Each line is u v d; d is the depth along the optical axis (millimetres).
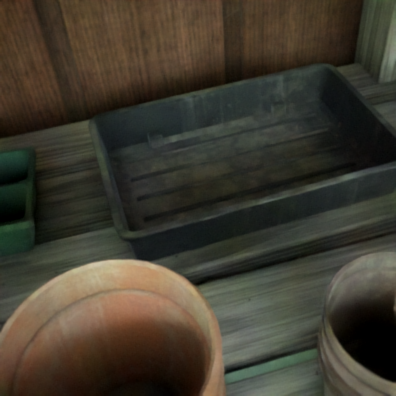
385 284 357
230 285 488
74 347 328
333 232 525
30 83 671
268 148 617
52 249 534
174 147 630
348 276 345
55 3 624
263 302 472
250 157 607
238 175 587
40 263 522
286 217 523
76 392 337
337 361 307
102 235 543
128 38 666
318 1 700
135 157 622
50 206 579
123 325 336
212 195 567
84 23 638
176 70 714
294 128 640
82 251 529
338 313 353
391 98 696
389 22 644
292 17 706
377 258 343
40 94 685
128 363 355
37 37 634
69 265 518
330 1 705
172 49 692
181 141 637
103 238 540
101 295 322
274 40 723
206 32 688
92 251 528
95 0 623
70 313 317
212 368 257
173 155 619
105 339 339
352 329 380
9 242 513
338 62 776
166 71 711
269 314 463
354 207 546
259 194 564
